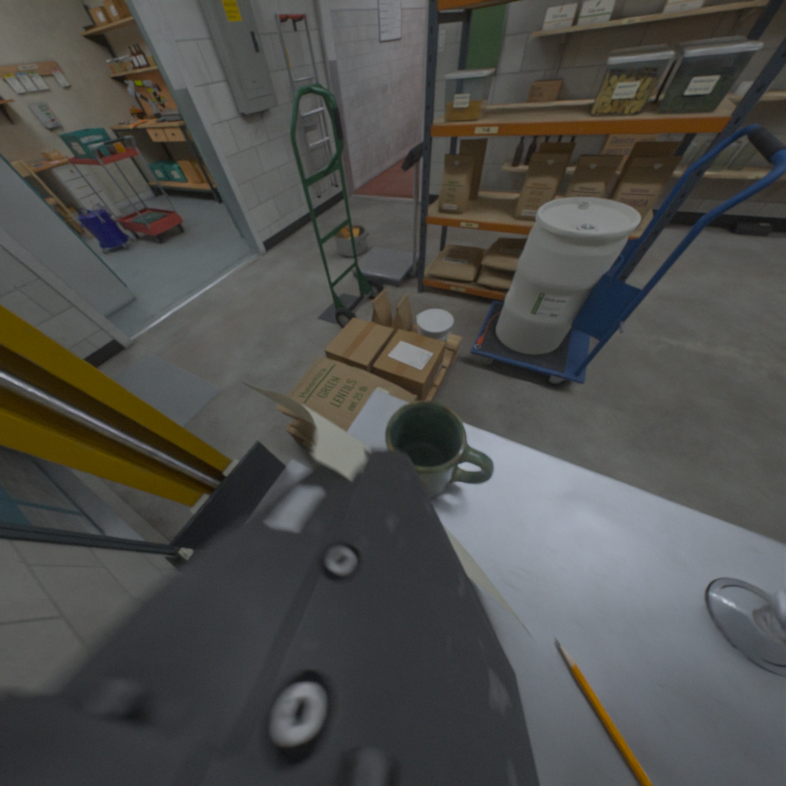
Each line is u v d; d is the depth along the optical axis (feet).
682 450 3.962
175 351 6.555
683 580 0.881
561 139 7.545
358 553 0.176
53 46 11.040
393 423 0.962
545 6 6.317
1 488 3.544
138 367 6.279
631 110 3.522
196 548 2.890
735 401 4.348
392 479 0.249
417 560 0.167
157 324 7.353
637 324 5.598
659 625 0.824
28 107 11.013
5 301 4.980
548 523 1.018
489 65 7.265
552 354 4.751
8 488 3.632
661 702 0.733
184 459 2.773
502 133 4.098
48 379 1.708
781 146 2.266
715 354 4.946
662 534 0.962
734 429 4.075
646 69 3.464
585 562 0.935
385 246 8.845
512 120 4.079
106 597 2.205
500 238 6.302
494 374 5.165
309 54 8.443
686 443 4.018
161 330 7.159
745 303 5.662
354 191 12.532
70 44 11.370
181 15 5.714
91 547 2.727
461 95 4.132
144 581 2.723
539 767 0.689
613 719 0.724
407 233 9.275
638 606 0.854
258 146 8.031
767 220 7.088
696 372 4.751
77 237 6.823
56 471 4.775
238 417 5.136
